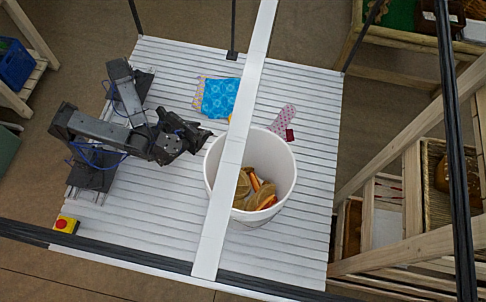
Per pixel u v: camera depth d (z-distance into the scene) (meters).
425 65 2.747
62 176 2.205
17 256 1.974
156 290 1.925
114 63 1.074
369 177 1.289
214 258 0.443
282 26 2.873
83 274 1.946
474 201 0.823
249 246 1.240
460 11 2.003
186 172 1.346
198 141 0.963
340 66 2.487
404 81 2.548
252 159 1.224
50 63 2.499
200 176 1.341
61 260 1.975
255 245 1.231
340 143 2.394
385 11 1.992
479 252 0.923
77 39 2.726
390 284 1.374
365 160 2.342
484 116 0.698
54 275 1.937
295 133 1.443
